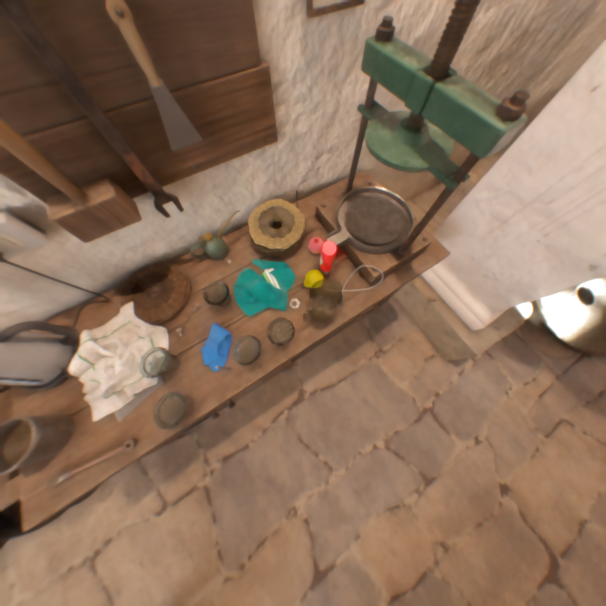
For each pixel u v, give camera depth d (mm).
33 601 1045
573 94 597
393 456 1284
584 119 601
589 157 625
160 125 502
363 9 560
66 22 340
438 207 571
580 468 1268
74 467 599
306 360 1493
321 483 1230
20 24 305
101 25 359
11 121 386
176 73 450
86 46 367
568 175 678
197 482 1230
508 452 1295
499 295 1068
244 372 699
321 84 651
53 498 572
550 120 655
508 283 1001
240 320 767
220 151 621
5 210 486
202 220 809
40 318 762
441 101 424
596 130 593
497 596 1063
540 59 1177
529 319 1622
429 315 1410
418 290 1384
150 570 1088
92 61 382
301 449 1293
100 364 652
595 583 1083
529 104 1548
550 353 1525
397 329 1584
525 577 1090
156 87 424
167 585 1068
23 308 699
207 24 421
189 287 792
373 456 1282
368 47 497
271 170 799
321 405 1384
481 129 392
